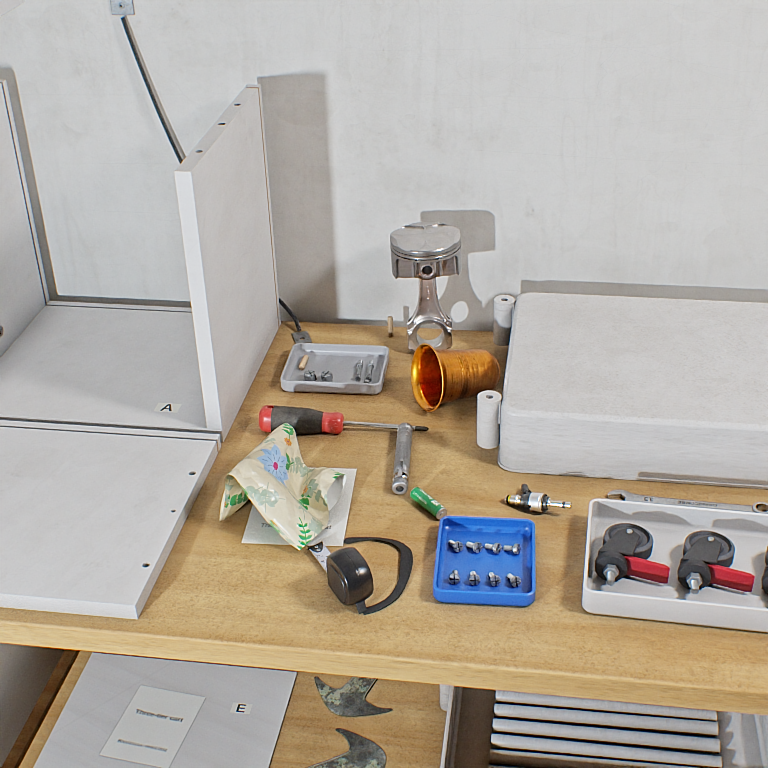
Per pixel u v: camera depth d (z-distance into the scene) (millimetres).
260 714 1759
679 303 1515
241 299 1459
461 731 1615
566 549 1227
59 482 1324
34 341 1607
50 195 1654
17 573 1192
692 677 1069
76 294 1732
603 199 1530
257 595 1180
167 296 1709
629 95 1455
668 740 1570
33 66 1558
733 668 1077
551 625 1132
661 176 1502
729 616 1110
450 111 1501
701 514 1234
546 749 1569
